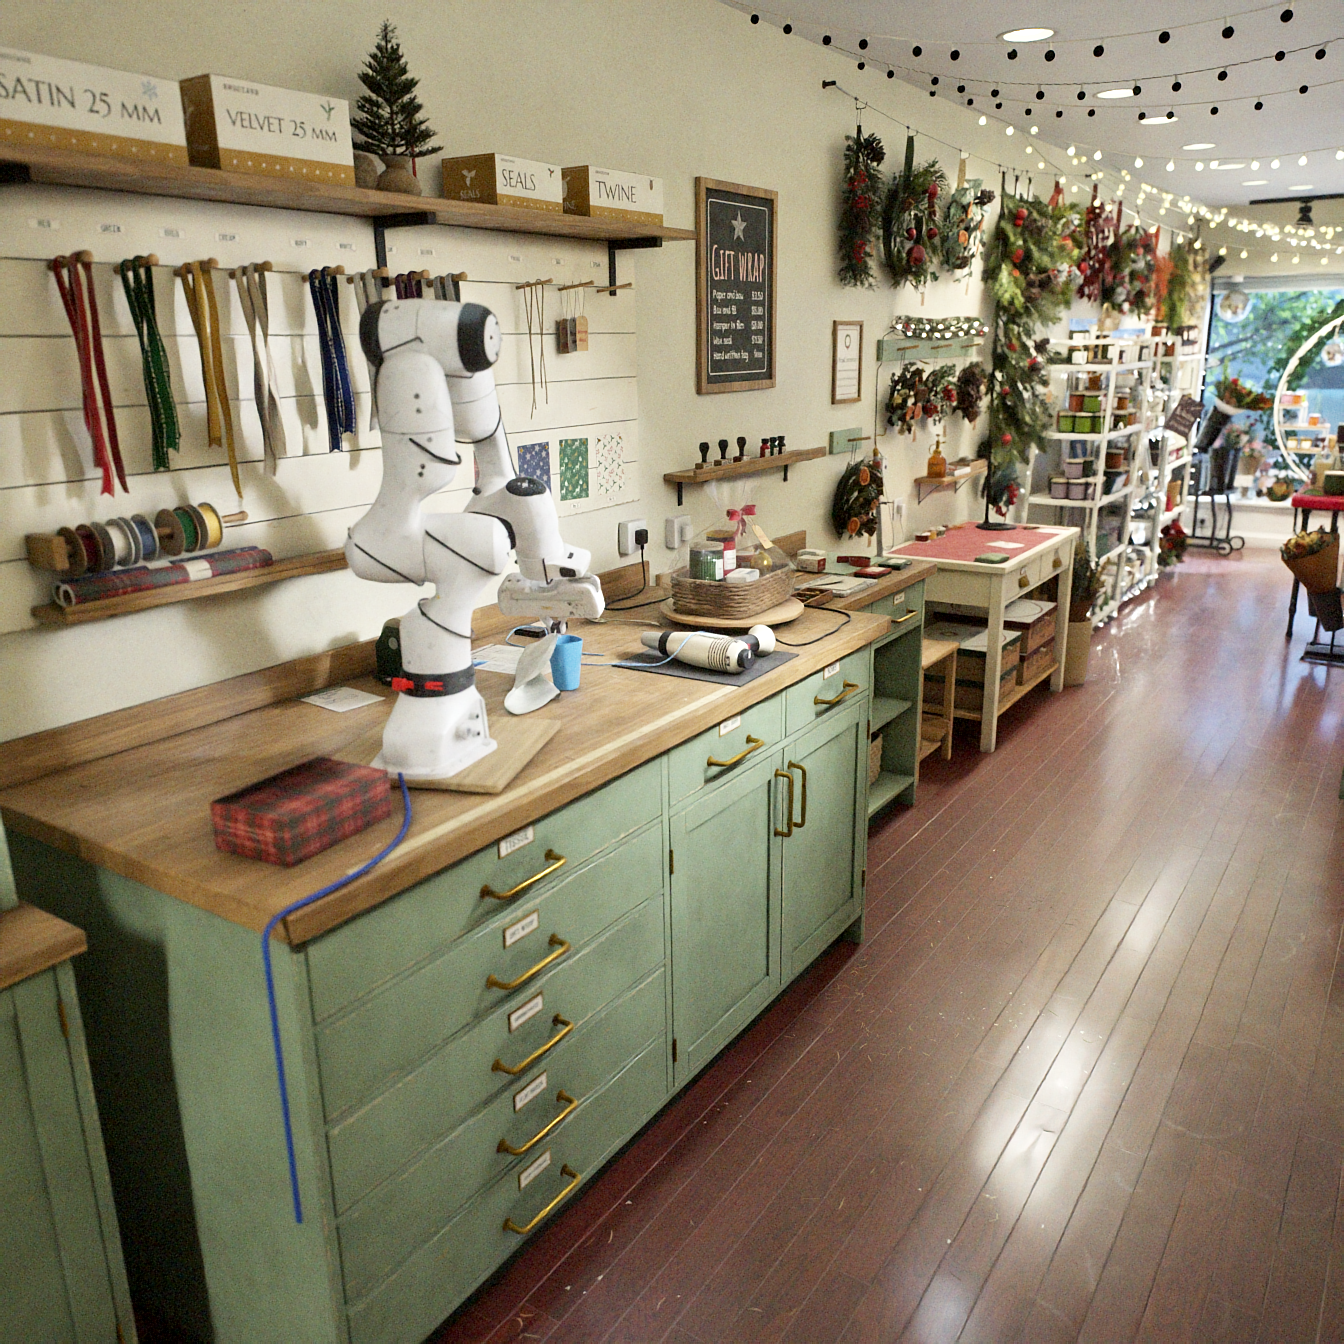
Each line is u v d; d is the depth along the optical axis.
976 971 2.902
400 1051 1.614
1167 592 7.062
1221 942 3.025
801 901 2.698
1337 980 2.844
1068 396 6.396
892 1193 2.159
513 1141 1.868
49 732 1.834
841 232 3.886
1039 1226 2.075
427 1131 1.687
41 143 1.547
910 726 3.862
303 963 1.442
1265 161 6.267
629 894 2.053
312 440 2.174
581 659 2.460
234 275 1.972
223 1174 1.659
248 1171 1.615
